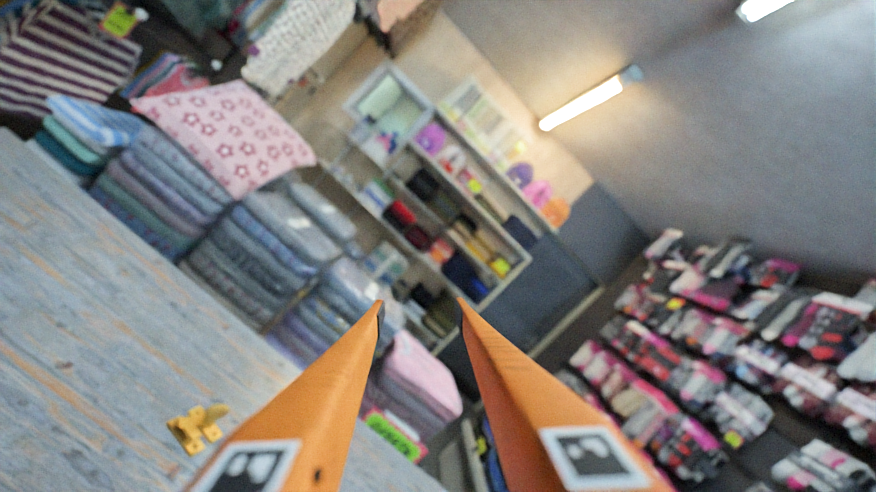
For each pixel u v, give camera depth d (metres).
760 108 1.528
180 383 0.523
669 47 1.634
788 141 1.549
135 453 0.411
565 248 3.554
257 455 0.058
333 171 2.929
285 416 0.069
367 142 2.904
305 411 0.070
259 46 1.272
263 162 1.069
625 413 2.167
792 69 1.311
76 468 0.361
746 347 1.933
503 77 3.157
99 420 0.409
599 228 3.441
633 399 2.190
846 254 1.790
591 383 2.647
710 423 1.928
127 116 1.125
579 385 2.670
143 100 0.947
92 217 0.649
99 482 0.366
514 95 3.212
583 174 3.362
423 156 3.099
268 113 1.164
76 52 1.080
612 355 2.829
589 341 2.941
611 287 3.489
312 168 3.211
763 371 1.789
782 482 1.462
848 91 1.230
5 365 0.383
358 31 2.855
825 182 1.567
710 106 1.716
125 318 0.538
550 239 3.571
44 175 0.640
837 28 1.119
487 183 3.324
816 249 1.919
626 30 1.743
